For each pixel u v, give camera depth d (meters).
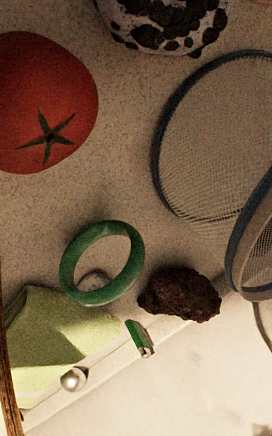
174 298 0.283
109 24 0.079
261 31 0.114
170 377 0.398
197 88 0.127
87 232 0.193
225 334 0.385
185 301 0.282
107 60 0.102
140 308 0.352
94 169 0.159
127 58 0.106
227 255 0.139
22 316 0.206
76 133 0.095
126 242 0.236
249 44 0.120
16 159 0.087
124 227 0.181
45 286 0.226
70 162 0.146
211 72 0.131
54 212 0.170
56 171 0.146
